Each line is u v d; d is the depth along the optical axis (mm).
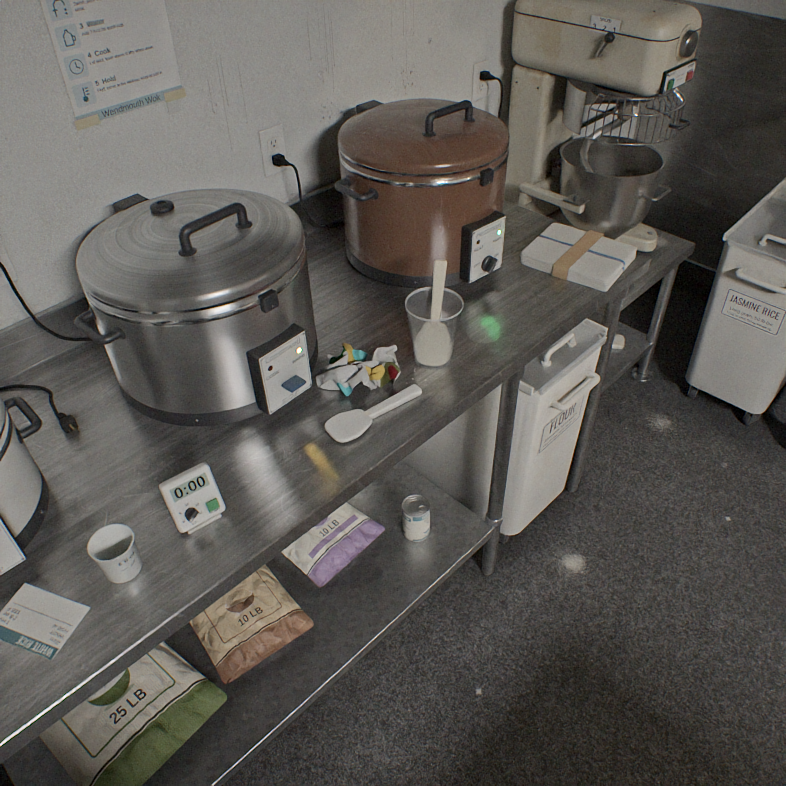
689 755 1676
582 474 2379
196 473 1091
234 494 1177
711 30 2566
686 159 2895
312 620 1653
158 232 1190
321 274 1695
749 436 2497
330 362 1395
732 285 2229
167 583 1047
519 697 1802
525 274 1678
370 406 1336
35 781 1417
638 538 2173
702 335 2412
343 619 1699
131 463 1235
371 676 1854
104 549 1058
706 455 2432
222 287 1110
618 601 2007
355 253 1647
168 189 1526
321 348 1475
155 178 1491
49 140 1292
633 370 2781
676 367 2797
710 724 1732
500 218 1548
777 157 2626
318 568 1748
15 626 991
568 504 2282
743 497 2285
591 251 1692
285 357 1237
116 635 982
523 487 1907
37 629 988
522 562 2117
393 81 1857
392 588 1763
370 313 1567
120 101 1353
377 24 1726
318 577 1737
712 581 2048
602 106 2713
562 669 1856
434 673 1857
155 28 1333
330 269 1712
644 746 1697
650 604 1997
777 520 2210
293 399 1355
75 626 991
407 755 1697
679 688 1806
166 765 1443
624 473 2378
